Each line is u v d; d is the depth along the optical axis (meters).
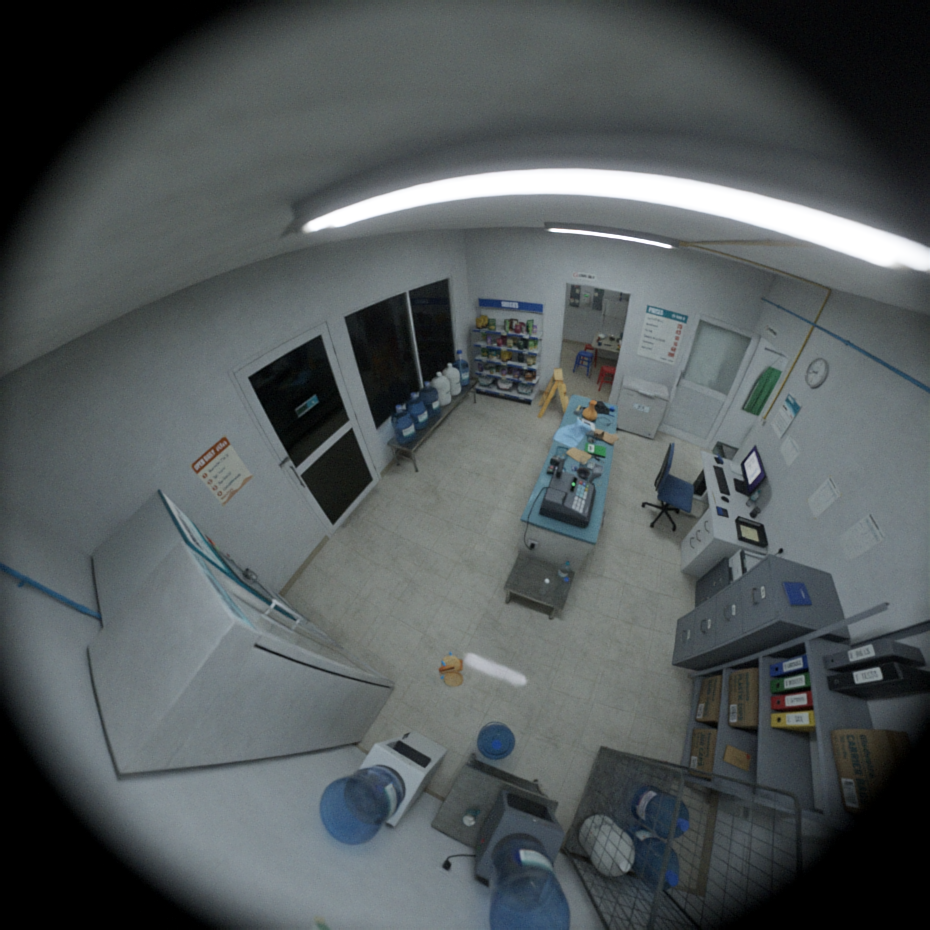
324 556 2.956
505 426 4.433
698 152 0.171
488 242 3.537
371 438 3.379
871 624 0.649
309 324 2.096
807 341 1.531
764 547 1.801
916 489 0.579
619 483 3.476
